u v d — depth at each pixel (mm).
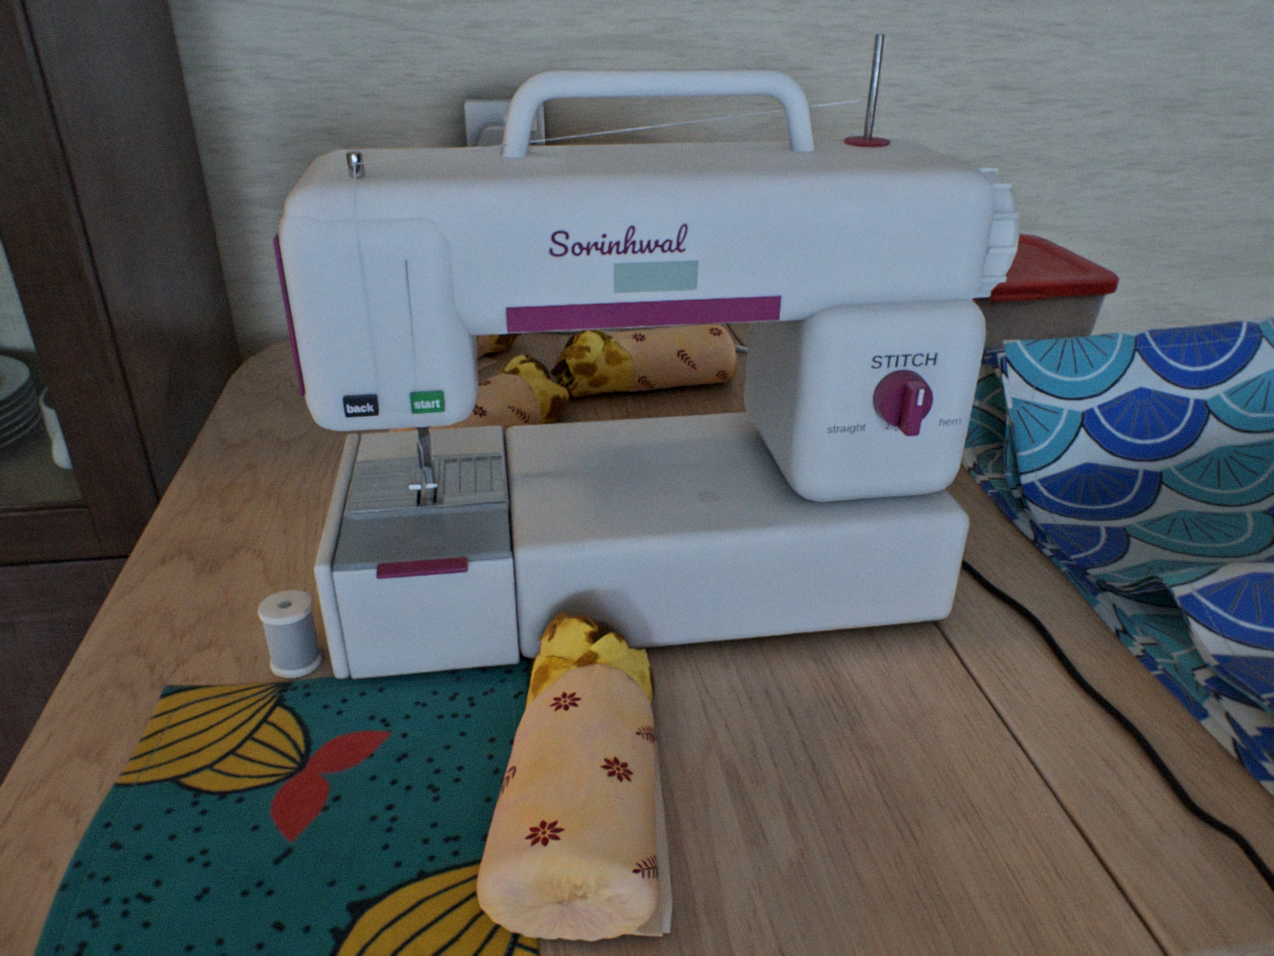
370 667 557
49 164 679
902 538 571
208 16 973
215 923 425
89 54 746
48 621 867
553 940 419
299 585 653
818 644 601
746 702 554
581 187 480
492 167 500
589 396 936
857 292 521
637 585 558
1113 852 463
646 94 521
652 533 551
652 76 516
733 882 446
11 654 872
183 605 633
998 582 662
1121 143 1187
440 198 469
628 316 506
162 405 857
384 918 428
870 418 544
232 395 933
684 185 487
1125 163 1201
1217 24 1134
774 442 600
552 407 847
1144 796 494
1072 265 1009
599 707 469
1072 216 1225
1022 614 628
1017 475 747
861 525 565
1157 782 503
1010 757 517
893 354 526
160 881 444
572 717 462
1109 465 731
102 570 842
